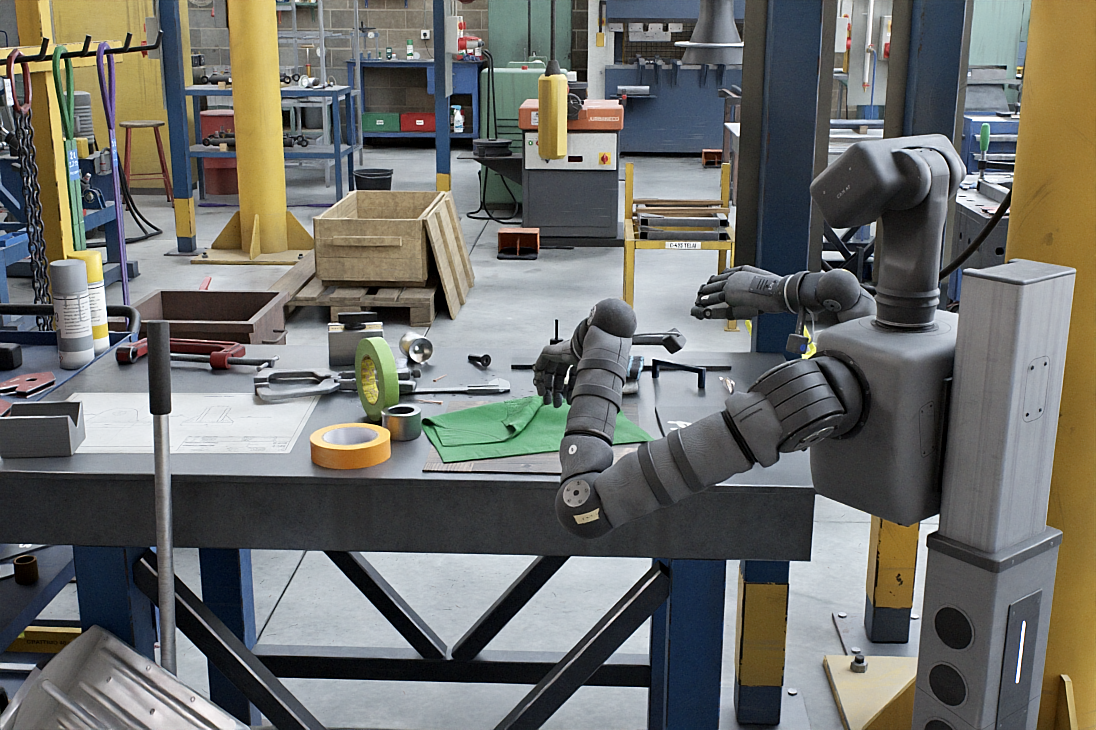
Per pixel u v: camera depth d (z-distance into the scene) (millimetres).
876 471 1471
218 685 2521
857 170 1450
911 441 1447
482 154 8054
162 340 1725
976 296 1394
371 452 1801
